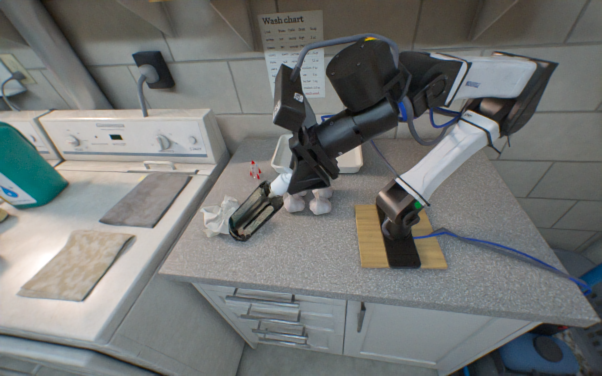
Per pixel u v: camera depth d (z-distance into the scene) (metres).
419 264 0.510
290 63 0.785
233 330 1.061
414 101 0.289
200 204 0.784
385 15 0.663
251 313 0.810
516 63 0.355
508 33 0.653
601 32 0.624
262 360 1.163
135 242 0.631
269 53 0.773
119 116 0.837
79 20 0.786
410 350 0.873
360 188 0.726
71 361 0.541
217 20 0.730
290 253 0.576
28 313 0.510
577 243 1.179
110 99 0.982
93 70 0.903
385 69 0.271
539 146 0.862
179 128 0.810
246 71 0.824
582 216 1.057
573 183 0.948
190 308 0.752
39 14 0.733
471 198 0.663
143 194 0.757
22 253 0.633
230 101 0.912
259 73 0.823
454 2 0.624
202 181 0.803
